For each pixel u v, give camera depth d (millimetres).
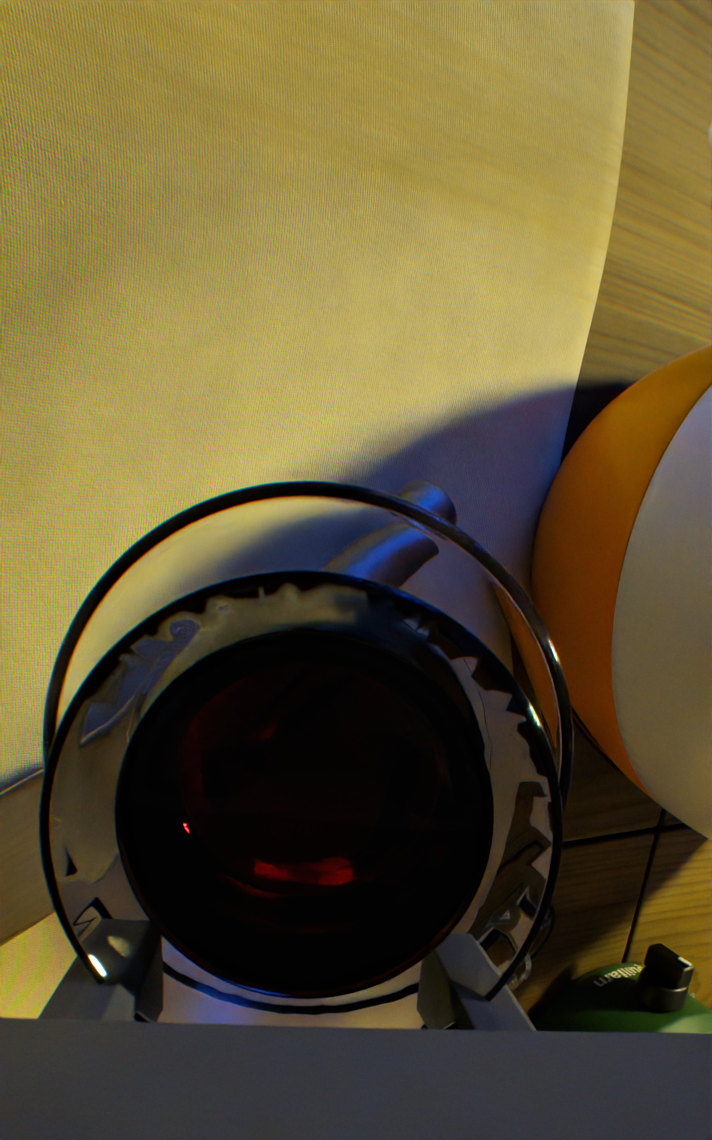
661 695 229
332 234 198
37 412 182
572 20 200
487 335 236
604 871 395
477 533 270
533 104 206
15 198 158
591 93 212
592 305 249
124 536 209
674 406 216
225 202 181
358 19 174
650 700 234
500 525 273
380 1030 77
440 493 237
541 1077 74
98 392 188
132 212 171
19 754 221
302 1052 72
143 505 208
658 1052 80
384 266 209
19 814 211
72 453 192
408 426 238
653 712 236
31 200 160
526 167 214
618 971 421
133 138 164
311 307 205
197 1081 66
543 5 194
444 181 205
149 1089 64
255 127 175
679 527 208
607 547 229
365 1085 69
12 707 214
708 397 209
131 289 180
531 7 193
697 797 247
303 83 176
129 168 166
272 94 174
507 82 199
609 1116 70
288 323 204
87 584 210
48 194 161
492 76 197
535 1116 69
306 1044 73
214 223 182
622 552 224
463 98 196
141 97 161
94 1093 63
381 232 204
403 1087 70
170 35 158
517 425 257
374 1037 76
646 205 241
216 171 176
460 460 253
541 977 406
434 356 231
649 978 396
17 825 213
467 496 261
